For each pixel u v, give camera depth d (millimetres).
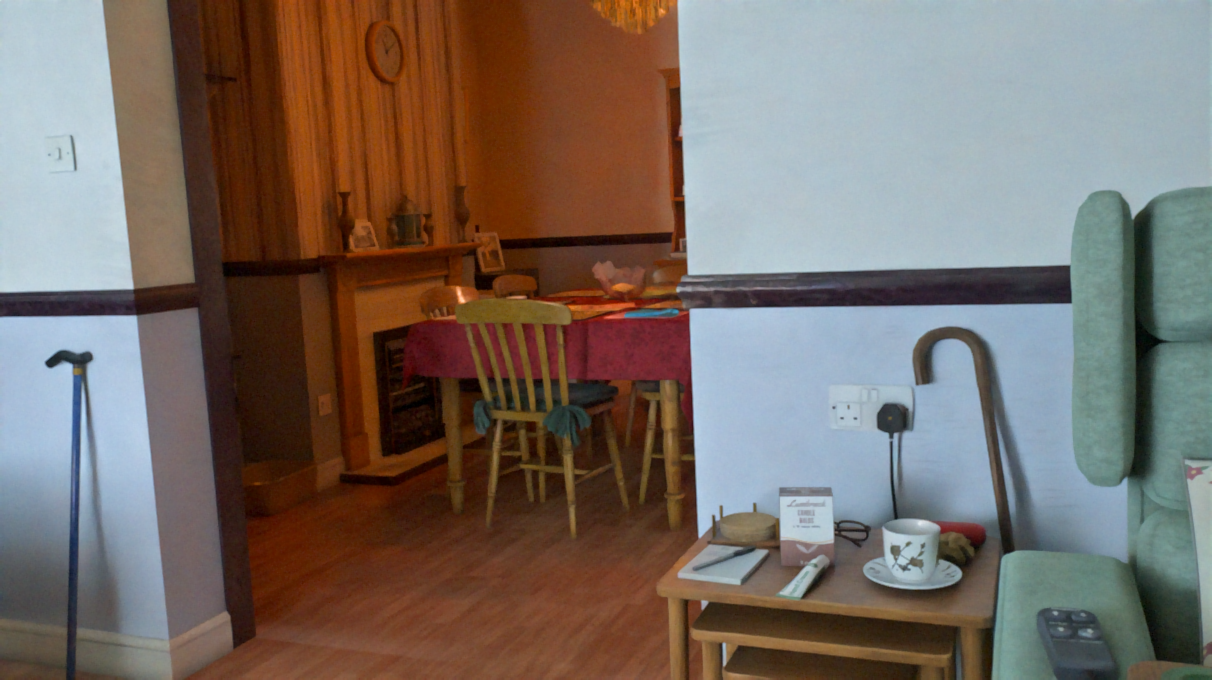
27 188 2622
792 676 1558
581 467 4678
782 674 1567
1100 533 1791
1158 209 1352
